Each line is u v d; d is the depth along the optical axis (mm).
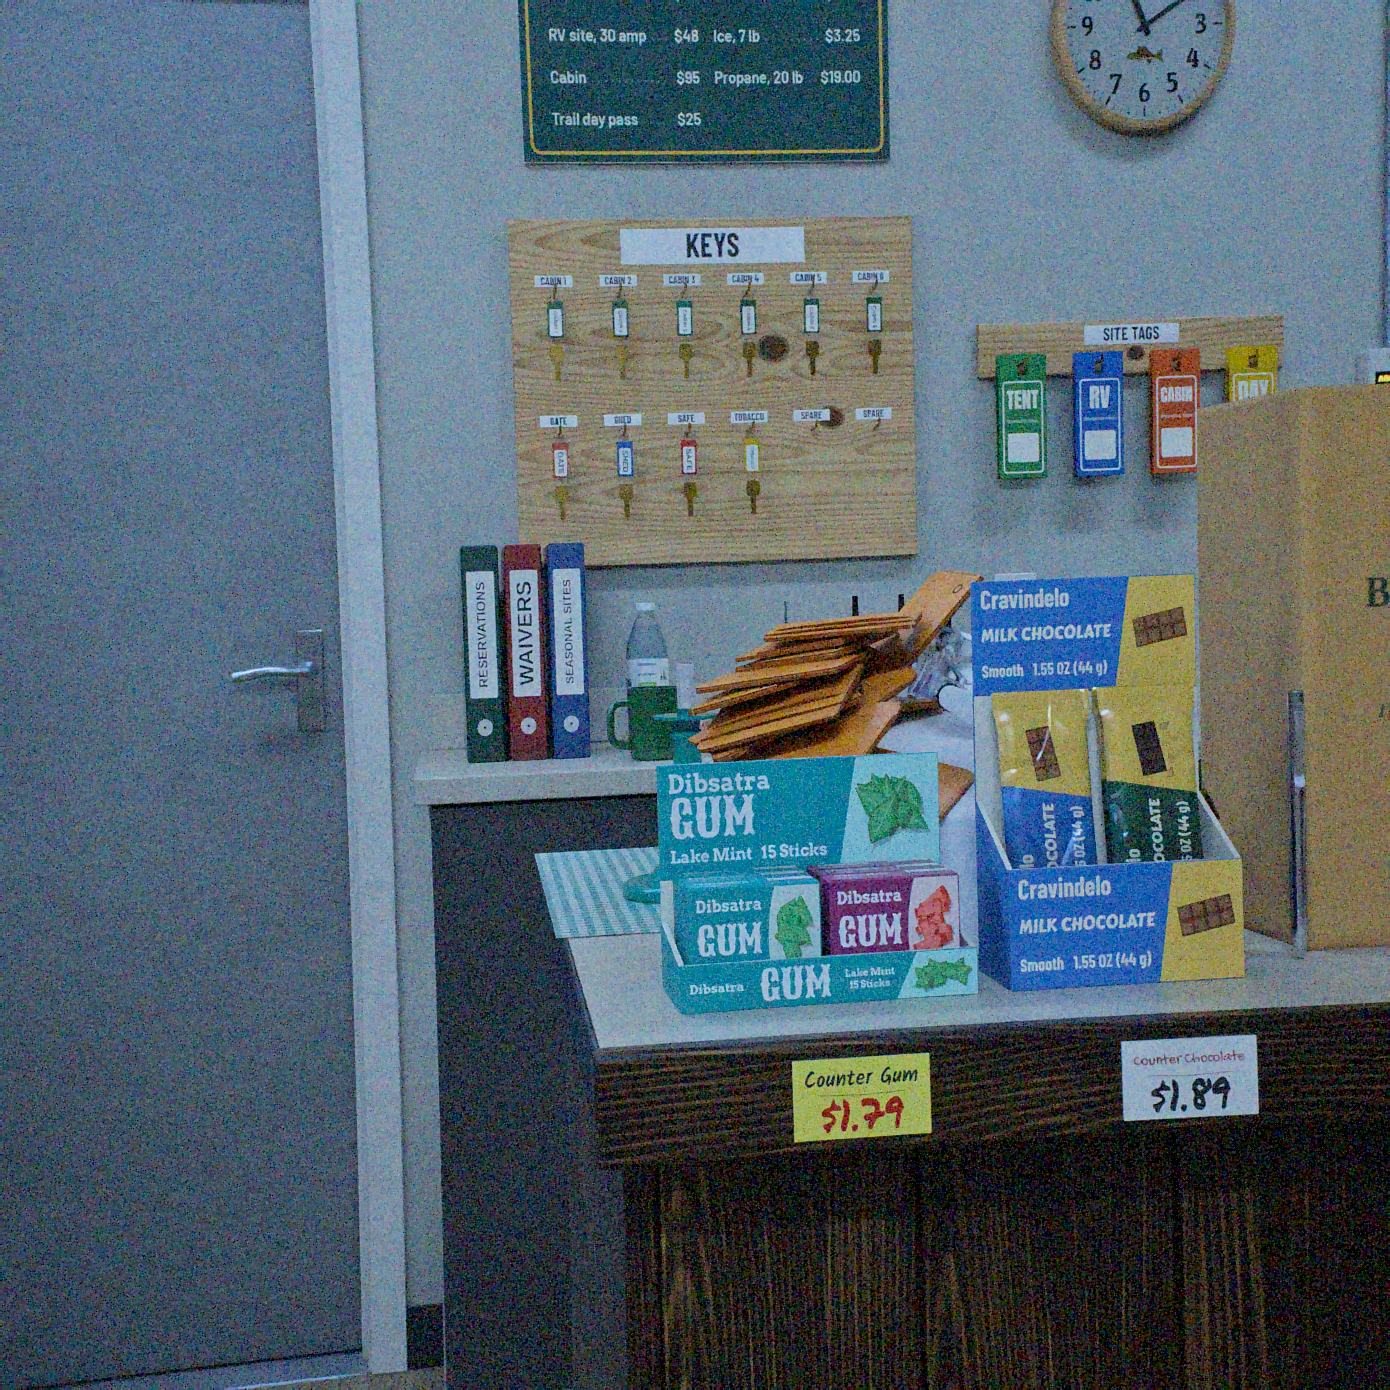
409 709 3119
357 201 3063
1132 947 1080
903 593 3217
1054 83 3211
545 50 3094
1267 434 1184
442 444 3107
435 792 2659
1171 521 3271
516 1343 2713
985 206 3206
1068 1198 1041
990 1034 980
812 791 1116
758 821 1112
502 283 3109
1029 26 3202
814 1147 971
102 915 3148
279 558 3159
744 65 3136
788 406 3158
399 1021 3140
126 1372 3186
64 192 3093
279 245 3138
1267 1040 999
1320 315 3288
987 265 3210
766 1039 972
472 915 2678
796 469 3164
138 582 3132
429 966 3142
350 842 3164
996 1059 981
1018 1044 982
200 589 3145
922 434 3209
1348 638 1158
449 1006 2680
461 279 3100
